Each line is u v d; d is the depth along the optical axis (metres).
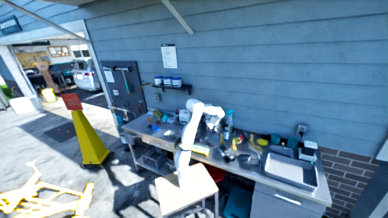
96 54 2.544
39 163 2.760
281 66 1.327
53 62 7.523
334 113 1.277
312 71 1.235
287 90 1.378
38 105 5.285
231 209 1.783
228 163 1.351
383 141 1.195
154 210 1.863
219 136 1.731
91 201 2.020
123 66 2.295
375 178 1.894
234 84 1.597
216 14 1.409
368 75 1.088
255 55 1.387
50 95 5.878
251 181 2.026
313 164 1.209
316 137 1.423
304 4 1.099
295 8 1.130
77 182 2.319
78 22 2.394
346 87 1.175
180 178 1.180
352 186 1.441
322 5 1.057
